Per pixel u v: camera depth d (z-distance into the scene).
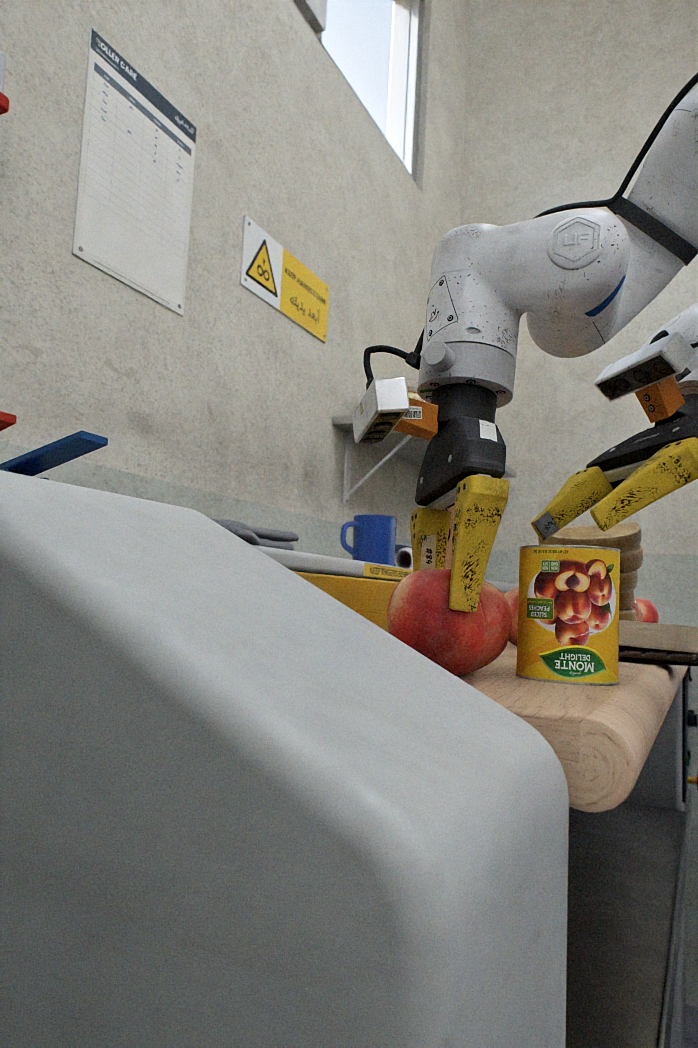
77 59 0.905
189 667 0.236
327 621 0.357
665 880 1.202
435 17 2.057
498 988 0.230
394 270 1.803
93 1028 0.231
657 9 2.066
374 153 1.694
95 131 0.927
